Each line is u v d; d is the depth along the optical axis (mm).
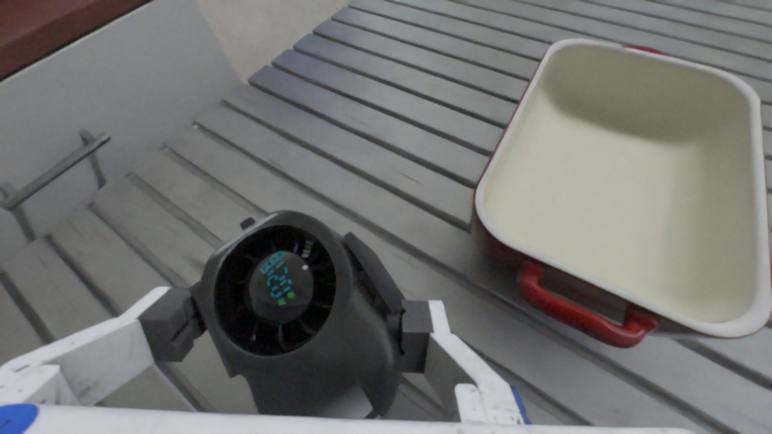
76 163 334
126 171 416
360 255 95
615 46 276
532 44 420
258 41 922
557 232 260
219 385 223
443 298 246
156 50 382
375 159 328
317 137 351
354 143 342
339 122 365
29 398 59
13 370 64
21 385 61
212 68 452
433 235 276
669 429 55
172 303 89
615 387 207
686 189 251
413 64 414
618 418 198
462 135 338
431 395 212
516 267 202
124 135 394
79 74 330
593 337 164
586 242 253
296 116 372
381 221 287
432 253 267
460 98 371
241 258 99
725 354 213
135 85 380
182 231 295
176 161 347
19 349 245
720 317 166
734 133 233
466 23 459
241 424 51
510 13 468
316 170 325
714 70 252
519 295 244
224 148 351
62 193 366
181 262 278
